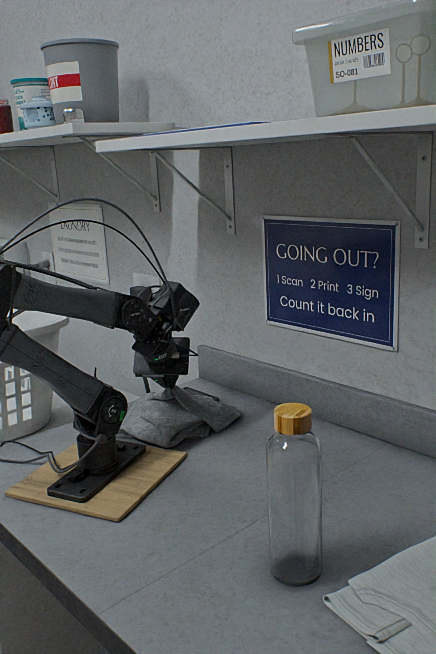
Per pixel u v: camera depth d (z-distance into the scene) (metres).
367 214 1.053
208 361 1.439
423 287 1.003
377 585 0.726
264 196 1.222
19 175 2.012
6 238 2.196
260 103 1.178
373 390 1.123
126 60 1.460
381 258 1.046
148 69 1.406
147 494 0.968
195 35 1.270
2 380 1.267
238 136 0.882
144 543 0.847
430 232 0.973
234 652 0.652
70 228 1.825
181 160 1.388
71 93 1.301
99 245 1.723
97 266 1.755
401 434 1.073
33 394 1.332
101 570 0.796
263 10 1.126
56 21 1.650
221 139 0.910
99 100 1.317
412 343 1.041
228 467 1.043
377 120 0.712
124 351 1.753
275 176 1.189
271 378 1.290
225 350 1.415
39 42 1.739
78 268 1.841
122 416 1.002
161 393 1.220
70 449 1.122
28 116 1.423
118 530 0.880
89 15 1.532
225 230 1.328
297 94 1.109
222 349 1.422
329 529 0.856
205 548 0.829
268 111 1.168
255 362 1.320
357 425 1.143
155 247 1.533
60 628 1.307
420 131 0.911
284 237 1.200
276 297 1.251
